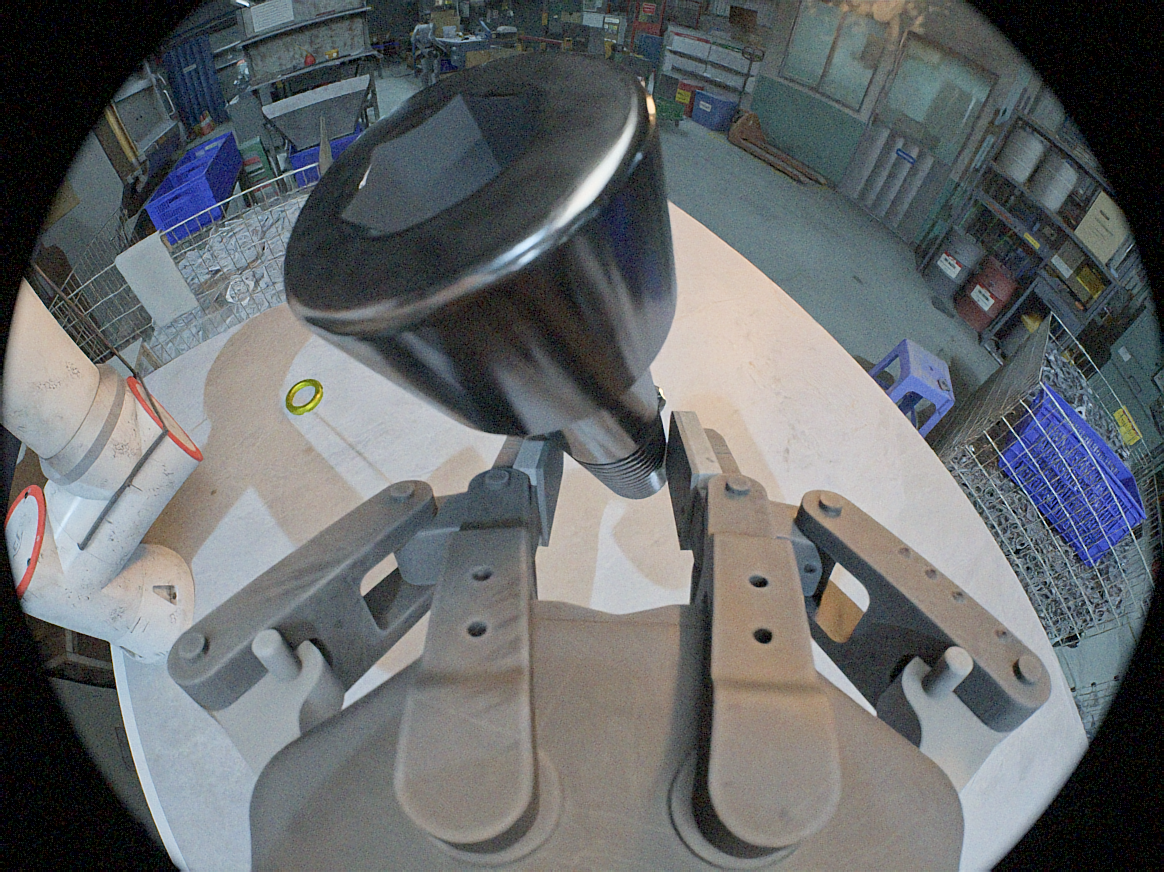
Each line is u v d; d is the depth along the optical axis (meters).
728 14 5.230
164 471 0.244
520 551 0.055
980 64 1.446
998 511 1.028
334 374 0.498
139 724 0.221
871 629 0.056
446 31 3.703
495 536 0.058
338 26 1.670
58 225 0.785
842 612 0.070
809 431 0.521
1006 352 2.313
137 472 0.216
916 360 1.368
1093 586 0.686
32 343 0.102
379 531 0.066
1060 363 1.146
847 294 2.345
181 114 4.191
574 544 0.413
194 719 0.251
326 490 0.413
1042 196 1.496
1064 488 0.744
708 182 3.019
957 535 0.454
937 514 0.470
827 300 2.257
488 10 3.608
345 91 2.057
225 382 0.474
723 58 3.643
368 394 0.485
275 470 0.416
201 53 3.459
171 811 0.180
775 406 0.538
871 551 0.059
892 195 3.061
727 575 0.051
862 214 3.332
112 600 0.207
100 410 0.174
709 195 2.857
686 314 0.618
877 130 2.790
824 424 0.531
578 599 0.384
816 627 0.069
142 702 0.237
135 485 0.217
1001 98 1.489
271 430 0.443
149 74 0.952
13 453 0.631
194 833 0.177
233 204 2.535
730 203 2.828
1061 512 0.830
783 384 0.562
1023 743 0.277
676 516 0.103
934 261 2.613
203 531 0.361
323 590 0.054
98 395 0.174
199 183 1.335
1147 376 1.119
